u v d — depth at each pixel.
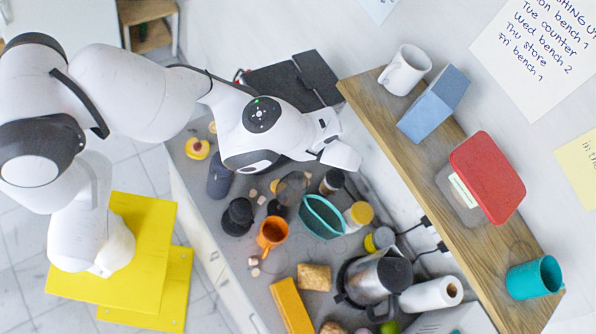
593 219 0.591
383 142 0.701
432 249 1.048
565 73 0.546
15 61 0.343
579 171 0.588
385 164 1.083
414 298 1.006
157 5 1.948
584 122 0.550
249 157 0.638
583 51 0.503
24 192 0.432
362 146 1.141
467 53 0.708
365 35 0.934
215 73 1.929
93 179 0.598
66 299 1.496
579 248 0.636
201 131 1.144
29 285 1.455
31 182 0.340
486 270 0.643
